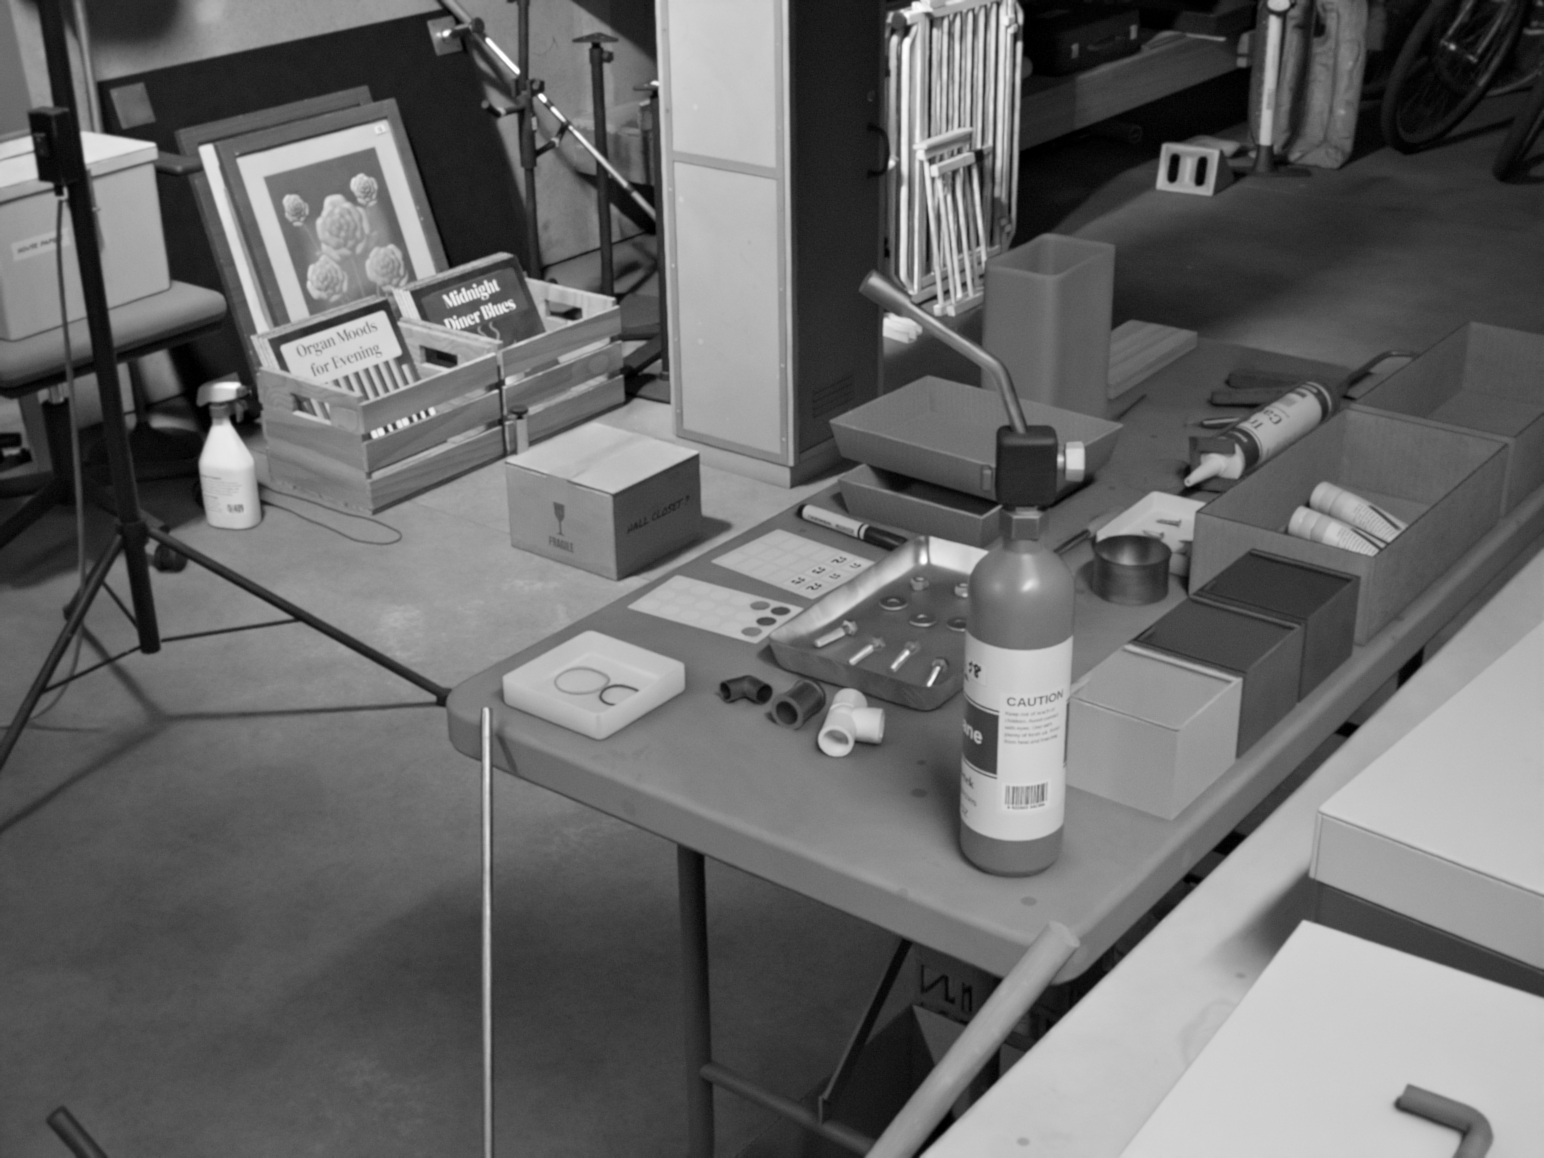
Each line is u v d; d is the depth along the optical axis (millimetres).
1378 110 6911
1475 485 1938
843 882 1508
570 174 5388
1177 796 1549
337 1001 2583
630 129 5231
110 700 3305
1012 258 2210
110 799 3030
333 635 3204
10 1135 2363
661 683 1715
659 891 2793
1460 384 2354
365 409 3870
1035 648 1402
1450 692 1723
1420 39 5943
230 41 4439
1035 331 2152
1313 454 2044
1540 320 4908
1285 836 1528
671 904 2765
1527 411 2295
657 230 4444
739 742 1666
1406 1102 991
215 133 4346
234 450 3851
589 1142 2339
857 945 2674
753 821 1559
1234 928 1424
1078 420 2098
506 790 3037
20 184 3420
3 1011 2573
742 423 4057
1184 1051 1305
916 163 4909
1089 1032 1324
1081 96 5709
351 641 3213
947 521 1996
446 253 4836
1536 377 2303
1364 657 1782
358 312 4170
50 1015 2565
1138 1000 1353
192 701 3298
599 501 3630
